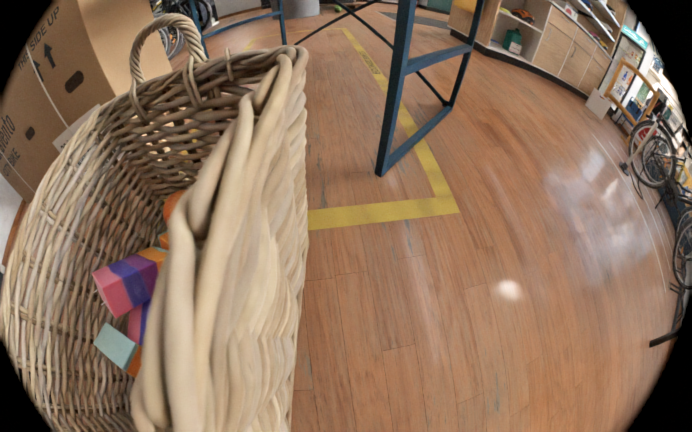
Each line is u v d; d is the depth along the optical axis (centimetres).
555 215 49.3
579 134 82.2
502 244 45.1
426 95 79.4
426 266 43.2
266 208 16.6
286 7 176.4
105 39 21.3
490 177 56.2
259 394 11.6
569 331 31.0
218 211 7.7
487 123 71.6
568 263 40.8
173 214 7.4
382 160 50.3
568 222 47.9
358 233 47.3
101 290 18.2
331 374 32.9
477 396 28.2
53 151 31.9
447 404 28.3
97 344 16.2
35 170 30.2
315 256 44.7
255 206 11.4
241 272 10.0
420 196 52.3
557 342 30.4
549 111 90.4
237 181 8.6
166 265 6.6
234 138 9.6
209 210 8.0
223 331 7.6
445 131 66.4
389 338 36.1
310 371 33.1
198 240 8.2
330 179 54.9
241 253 10.1
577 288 36.5
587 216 49.0
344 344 35.8
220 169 8.8
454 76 94.8
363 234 47.2
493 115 75.7
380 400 30.0
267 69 20.4
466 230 47.3
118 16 21.4
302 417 28.2
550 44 101.8
